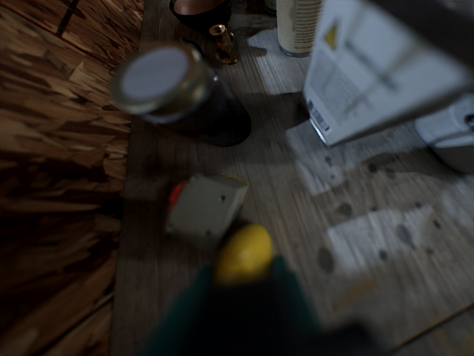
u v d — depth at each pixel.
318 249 0.144
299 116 0.207
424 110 0.061
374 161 0.176
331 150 0.184
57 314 0.110
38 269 0.109
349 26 0.071
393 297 0.127
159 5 0.364
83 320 0.120
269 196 0.167
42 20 0.163
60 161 0.139
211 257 0.147
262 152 0.188
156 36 0.309
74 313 0.117
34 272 0.107
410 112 0.066
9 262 0.099
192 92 0.085
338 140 0.144
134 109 0.074
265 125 0.204
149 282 0.142
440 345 0.115
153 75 0.084
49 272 0.113
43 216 0.119
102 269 0.141
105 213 0.158
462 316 0.120
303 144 0.190
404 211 0.153
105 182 0.168
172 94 0.076
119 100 0.077
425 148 0.178
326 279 0.135
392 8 0.051
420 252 0.139
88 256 0.135
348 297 0.129
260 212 0.160
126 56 0.262
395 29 0.053
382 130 0.191
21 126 0.124
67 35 0.182
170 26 0.320
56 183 0.132
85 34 0.204
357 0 0.061
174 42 0.095
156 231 0.160
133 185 0.182
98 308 0.130
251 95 0.227
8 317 0.092
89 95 0.183
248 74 0.246
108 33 0.242
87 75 0.188
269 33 0.288
